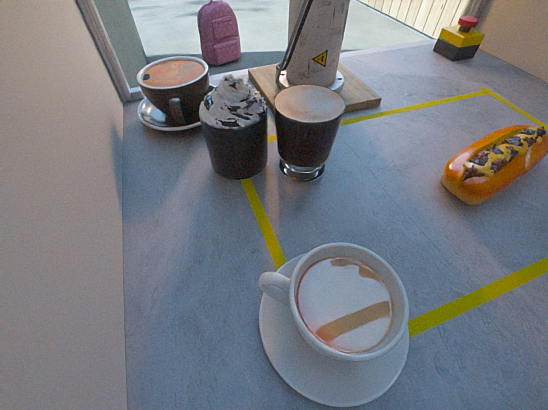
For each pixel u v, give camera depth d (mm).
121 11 1649
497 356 225
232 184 363
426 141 414
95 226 250
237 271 284
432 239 303
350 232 311
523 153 328
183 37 2694
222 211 334
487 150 330
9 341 121
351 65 585
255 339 241
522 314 247
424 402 207
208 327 248
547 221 314
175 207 340
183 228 319
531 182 356
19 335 128
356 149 404
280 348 224
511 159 317
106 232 271
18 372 121
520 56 568
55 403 137
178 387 218
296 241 305
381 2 2991
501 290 262
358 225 317
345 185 358
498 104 481
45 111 213
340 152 400
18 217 152
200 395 214
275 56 2340
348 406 194
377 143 413
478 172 307
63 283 177
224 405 210
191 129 444
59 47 272
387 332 183
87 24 396
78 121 275
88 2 376
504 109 471
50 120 218
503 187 309
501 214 323
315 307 196
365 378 209
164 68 425
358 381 208
